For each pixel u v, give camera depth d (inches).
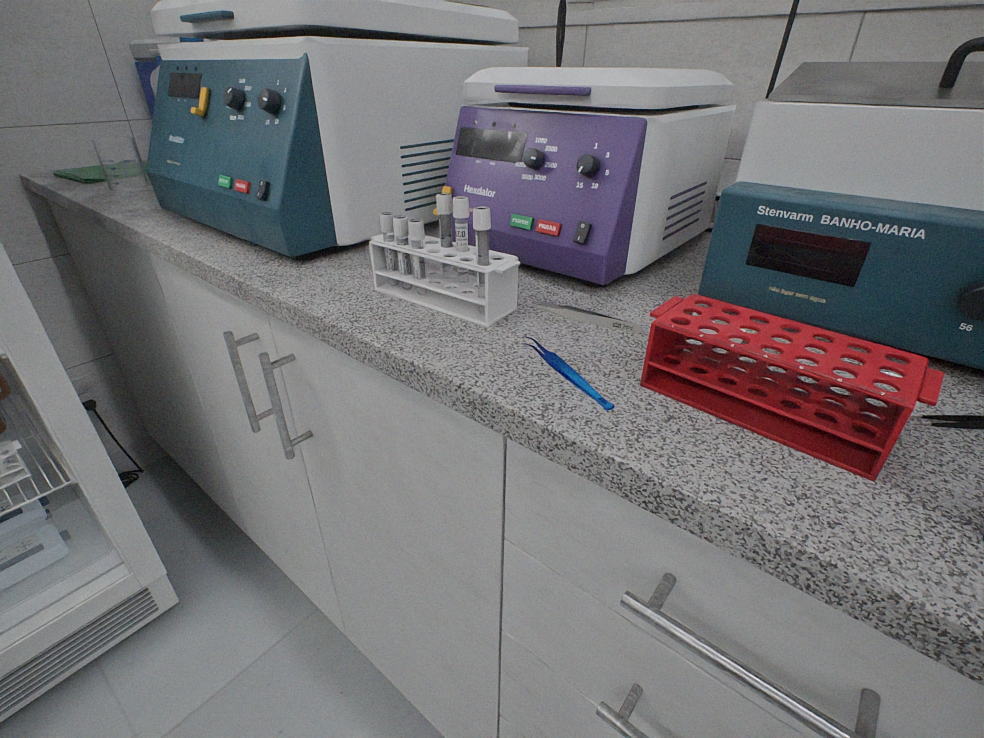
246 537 54.13
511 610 21.73
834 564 10.18
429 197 29.65
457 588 24.27
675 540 14.19
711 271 19.86
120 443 61.19
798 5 26.01
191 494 59.53
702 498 11.70
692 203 25.55
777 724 14.44
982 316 14.73
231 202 25.89
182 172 28.76
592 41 33.62
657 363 15.17
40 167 47.59
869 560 10.24
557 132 21.63
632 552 15.50
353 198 25.64
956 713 10.96
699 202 26.20
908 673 11.31
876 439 12.09
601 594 17.29
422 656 31.10
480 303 19.08
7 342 29.86
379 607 32.68
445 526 22.59
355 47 23.09
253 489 41.29
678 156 22.11
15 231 47.70
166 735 38.11
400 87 25.65
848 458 12.69
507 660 23.85
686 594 14.73
